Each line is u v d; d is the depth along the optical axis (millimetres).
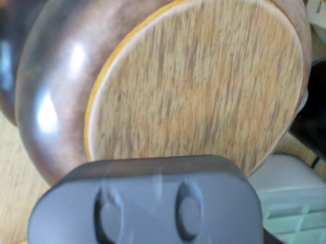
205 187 106
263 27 315
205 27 289
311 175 532
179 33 280
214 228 106
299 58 347
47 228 101
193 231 107
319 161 621
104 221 105
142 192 104
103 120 274
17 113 281
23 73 271
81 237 102
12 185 398
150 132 296
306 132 520
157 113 294
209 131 324
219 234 106
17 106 279
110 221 105
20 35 314
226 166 115
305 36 349
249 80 327
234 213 107
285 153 585
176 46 283
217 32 296
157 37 273
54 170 286
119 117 279
